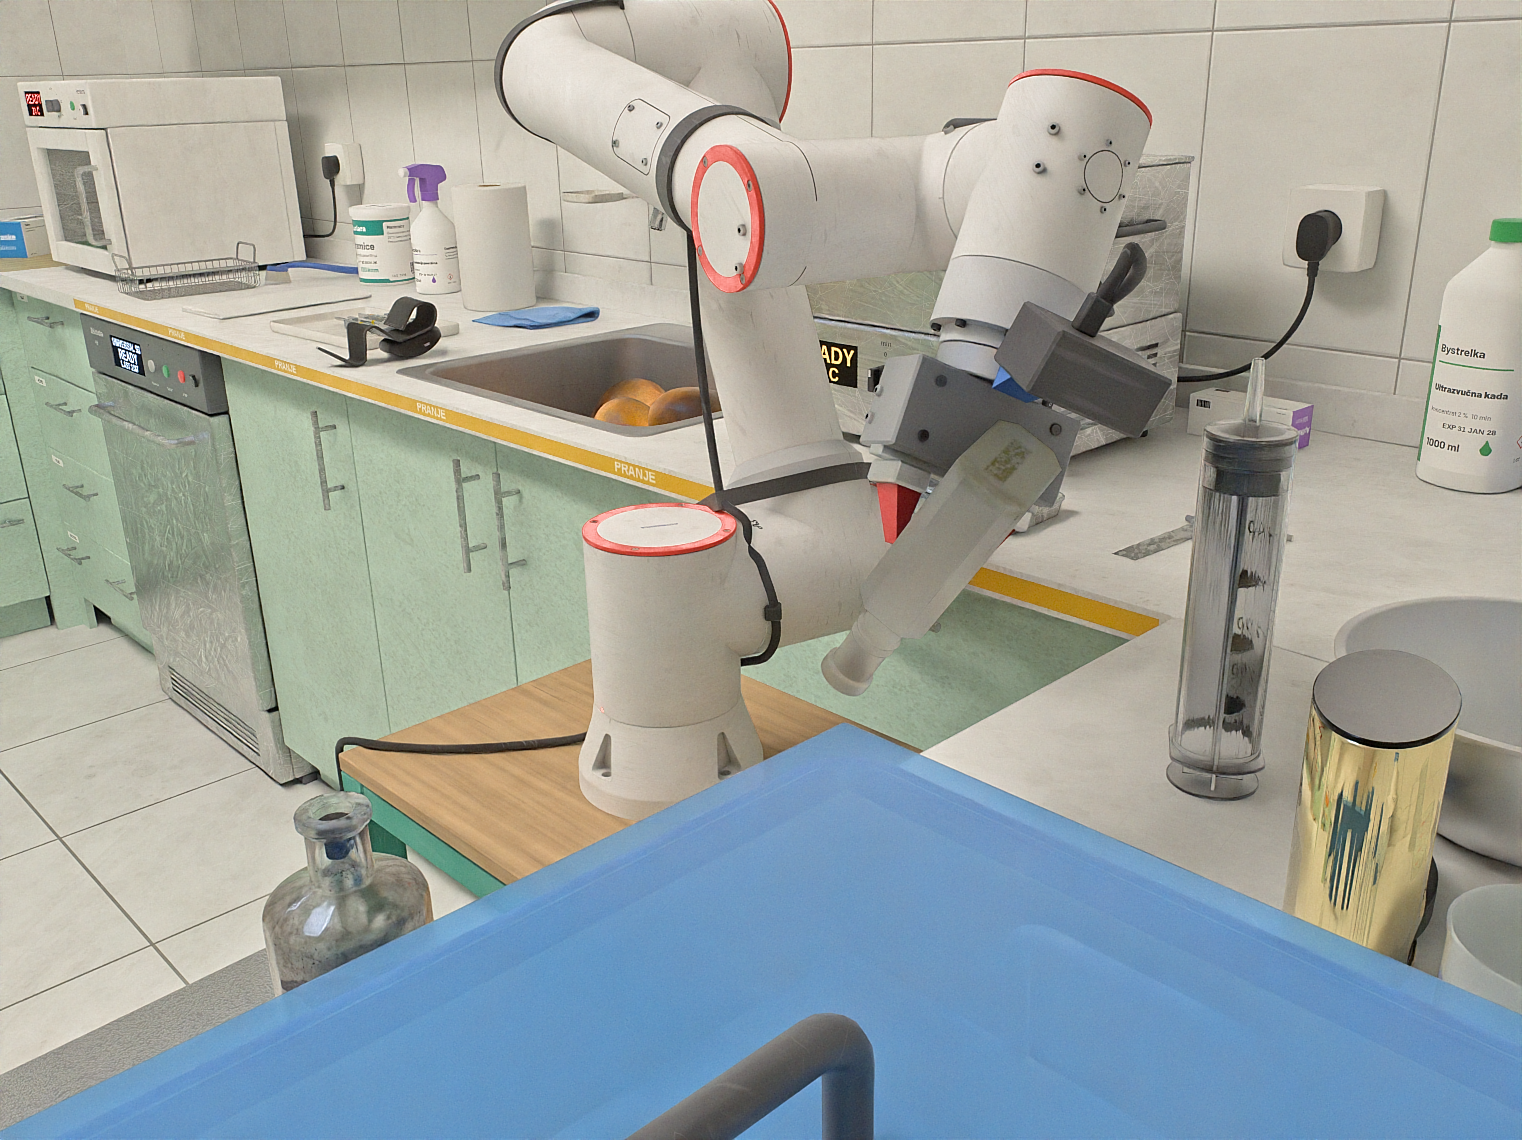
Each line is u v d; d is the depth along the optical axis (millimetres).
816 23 1859
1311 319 1461
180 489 2489
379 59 2710
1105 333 1329
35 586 3283
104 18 3587
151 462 2568
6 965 2077
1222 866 677
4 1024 1946
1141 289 1353
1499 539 1129
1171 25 1490
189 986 2010
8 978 2047
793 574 1007
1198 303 1553
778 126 1081
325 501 2034
